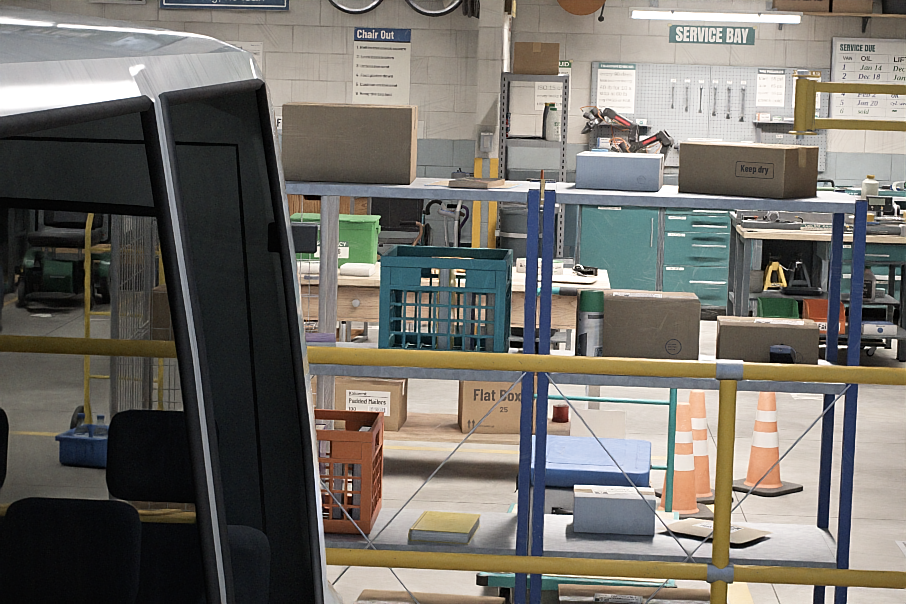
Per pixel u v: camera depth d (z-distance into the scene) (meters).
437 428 9.451
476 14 14.306
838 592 5.567
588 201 5.488
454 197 5.504
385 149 5.612
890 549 8.258
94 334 13.607
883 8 15.366
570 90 15.749
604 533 5.810
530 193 5.490
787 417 11.246
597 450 7.219
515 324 9.147
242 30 15.822
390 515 5.958
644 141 15.178
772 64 15.660
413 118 5.654
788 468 9.838
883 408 11.633
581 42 15.710
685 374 5.197
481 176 13.252
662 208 15.177
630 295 5.763
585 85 15.744
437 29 15.751
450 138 15.836
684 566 5.253
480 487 9.195
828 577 5.233
